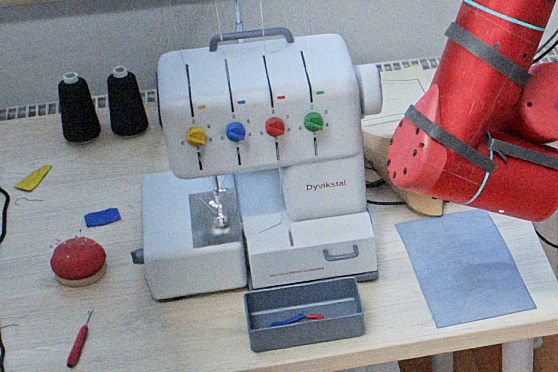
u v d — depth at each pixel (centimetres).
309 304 173.2
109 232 185.1
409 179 151.8
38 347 165.3
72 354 162.8
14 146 202.1
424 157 150.4
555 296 176.9
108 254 181.1
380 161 192.0
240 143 166.6
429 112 151.6
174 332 168.5
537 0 149.1
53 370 162.0
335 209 177.5
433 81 153.8
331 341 168.2
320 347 167.2
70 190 193.1
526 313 173.9
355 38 233.4
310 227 174.4
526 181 157.7
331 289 172.9
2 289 174.2
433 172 151.6
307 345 167.4
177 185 180.5
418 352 170.0
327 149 170.8
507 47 149.6
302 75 166.8
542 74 158.3
